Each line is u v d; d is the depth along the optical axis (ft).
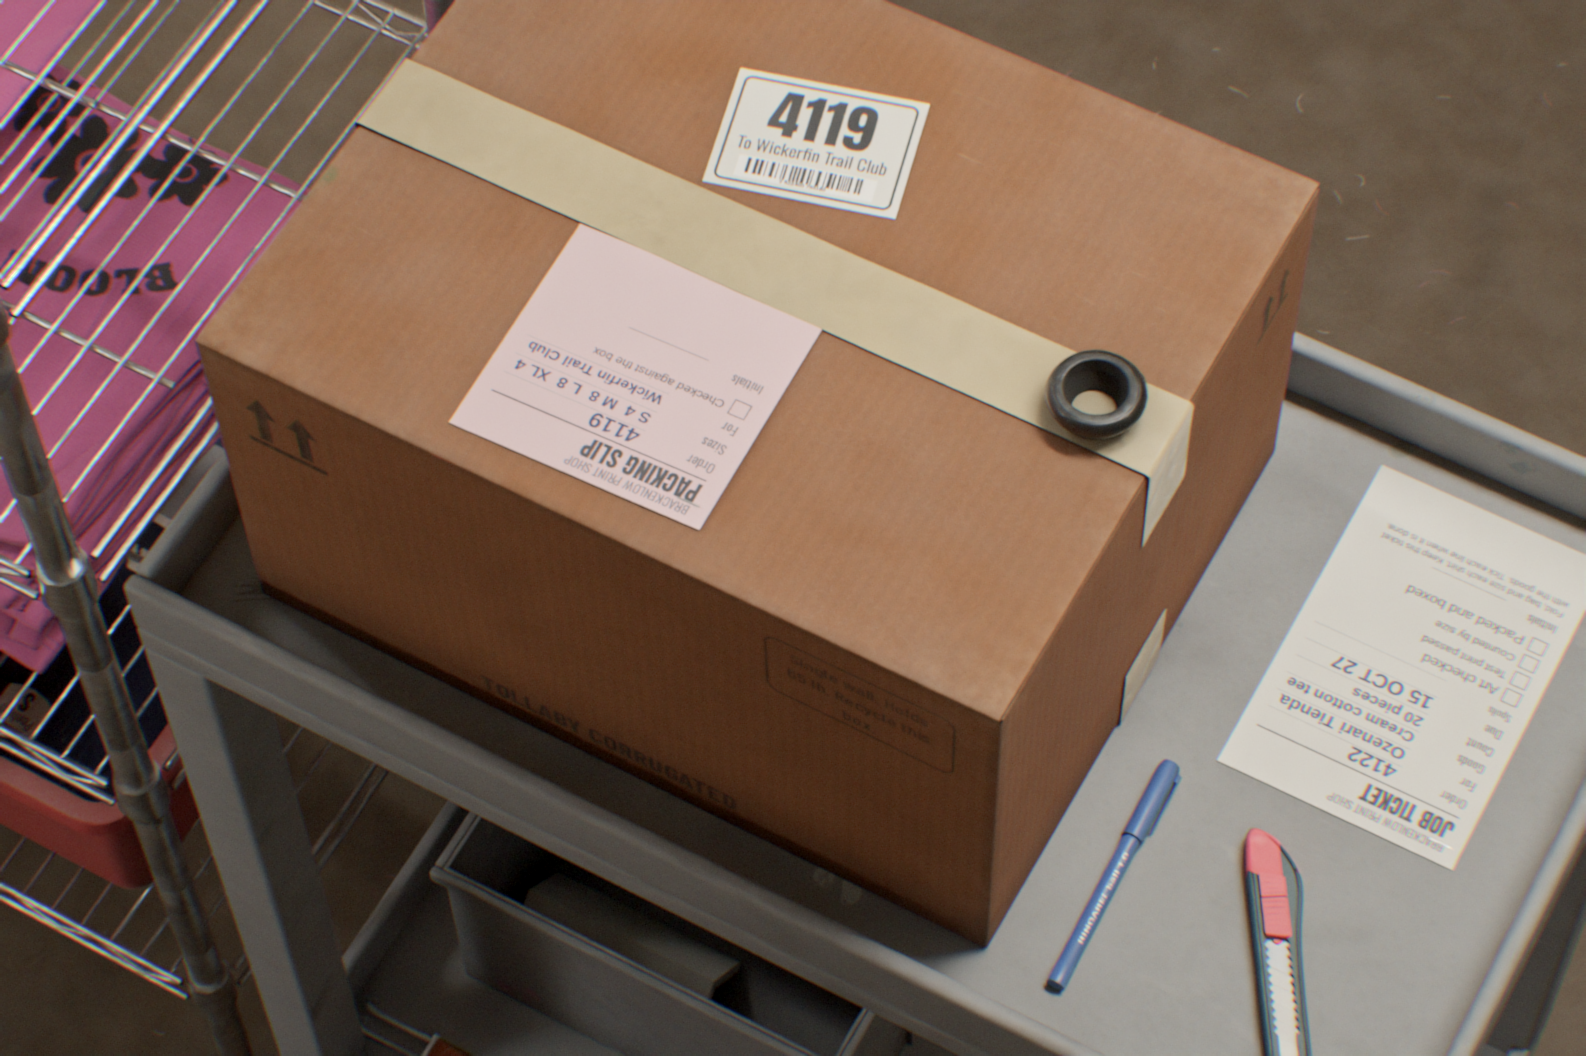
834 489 5.986
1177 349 6.112
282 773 7.401
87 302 7.978
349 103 10.752
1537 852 6.546
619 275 6.207
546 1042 8.655
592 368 6.111
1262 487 6.951
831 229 6.254
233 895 7.766
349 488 6.308
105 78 10.821
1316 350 6.931
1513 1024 8.365
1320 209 10.487
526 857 8.759
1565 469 6.798
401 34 7.785
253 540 6.696
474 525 6.171
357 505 6.344
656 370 6.106
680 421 6.053
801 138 6.351
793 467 6.010
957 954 6.468
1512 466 6.876
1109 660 6.347
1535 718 6.685
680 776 6.547
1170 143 6.332
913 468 6.003
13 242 8.064
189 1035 9.239
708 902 6.468
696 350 6.125
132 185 8.138
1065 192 6.283
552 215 6.279
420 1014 8.698
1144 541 6.161
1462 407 6.859
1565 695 6.709
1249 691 6.727
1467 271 10.366
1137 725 6.695
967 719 5.815
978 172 6.309
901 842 6.297
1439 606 6.806
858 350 6.124
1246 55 10.778
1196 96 10.703
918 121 6.365
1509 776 6.626
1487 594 6.817
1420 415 6.899
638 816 6.620
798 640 5.898
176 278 8.016
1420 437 6.955
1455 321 10.280
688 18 6.494
